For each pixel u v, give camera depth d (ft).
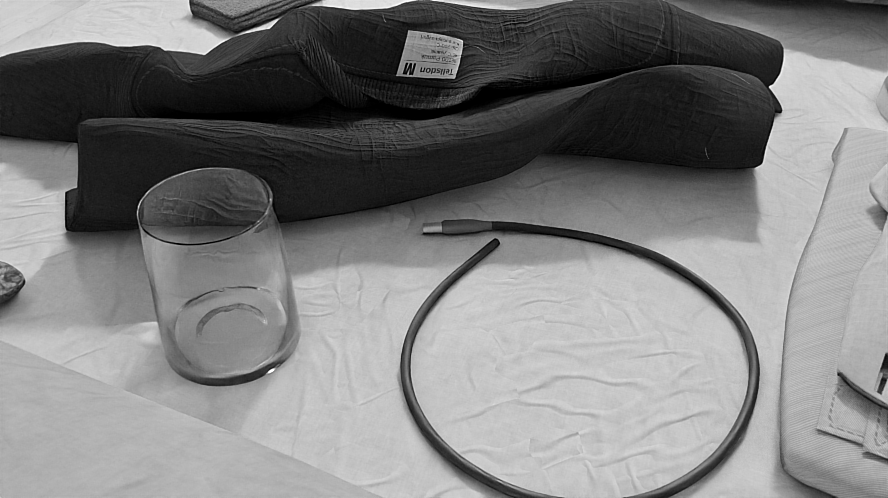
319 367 1.353
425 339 1.412
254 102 1.651
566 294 1.512
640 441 1.246
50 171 1.801
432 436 1.226
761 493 1.177
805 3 2.646
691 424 1.274
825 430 1.170
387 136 1.627
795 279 1.444
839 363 1.222
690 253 1.611
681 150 1.716
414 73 1.808
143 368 1.346
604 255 1.605
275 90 1.623
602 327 1.439
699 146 1.689
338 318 1.450
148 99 1.715
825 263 1.459
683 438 1.253
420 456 1.217
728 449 1.221
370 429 1.255
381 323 1.441
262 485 0.628
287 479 0.648
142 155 1.448
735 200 1.761
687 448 1.239
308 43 1.610
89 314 1.444
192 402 1.291
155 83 1.697
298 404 1.292
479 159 1.596
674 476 1.197
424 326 1.437
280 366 1.356
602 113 1.716
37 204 1.701
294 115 1.734
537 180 1.807
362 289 1.512
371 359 1.369
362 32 1.786
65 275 1.527
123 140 1.444
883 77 2.242
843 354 1.227
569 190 1.778
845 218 1.562
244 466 0.652
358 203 1.612
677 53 1.741
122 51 1.749
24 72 1.826
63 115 1.865
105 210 1.500
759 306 1.495
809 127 2.015
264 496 0.611
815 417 1.192
